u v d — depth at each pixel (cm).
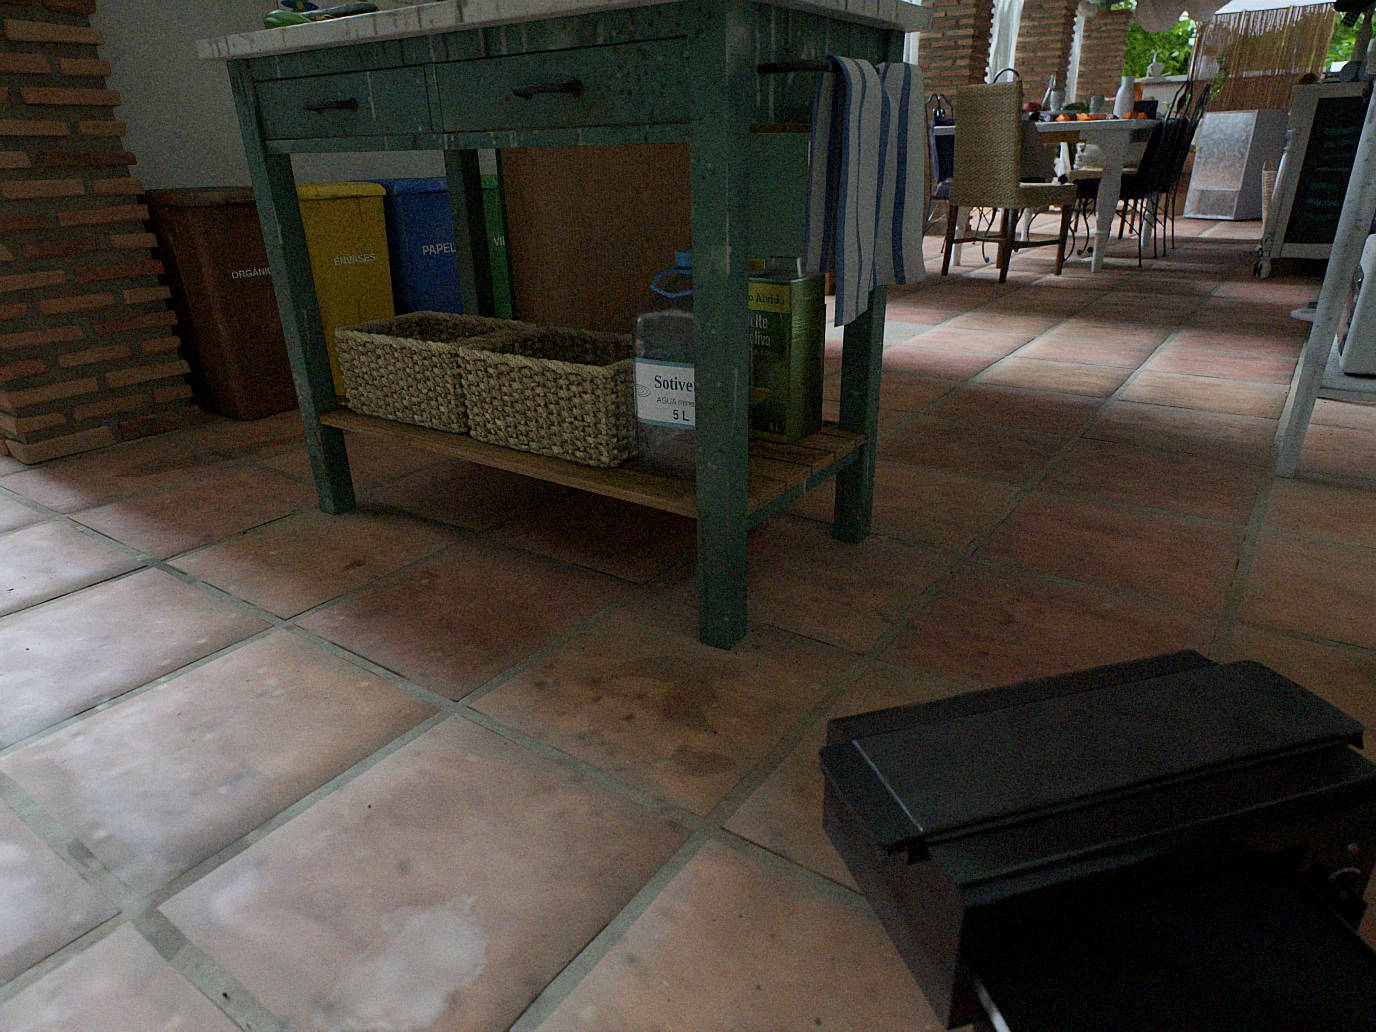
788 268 194.8
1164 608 139.9
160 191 232.8
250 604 148.6
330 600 149.2
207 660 132.3
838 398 259.9
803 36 113.1
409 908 87.8
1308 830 71.0
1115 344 318.2
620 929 84.9
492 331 177.8
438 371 156.8
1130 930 71.0
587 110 113.6
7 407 217.2
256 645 135.9
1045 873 64.6
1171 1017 65.2
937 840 67.0
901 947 73.8
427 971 81.0
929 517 175.9
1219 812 69.6
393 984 79.8
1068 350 311.1
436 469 209.6
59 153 209.4
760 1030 74.8
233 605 148.4
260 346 248.8
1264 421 229.1
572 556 162.9
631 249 184.6
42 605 150.1
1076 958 68.9
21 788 106.4
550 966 81.1
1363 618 135.6
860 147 112.2
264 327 248.4
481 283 202.1
